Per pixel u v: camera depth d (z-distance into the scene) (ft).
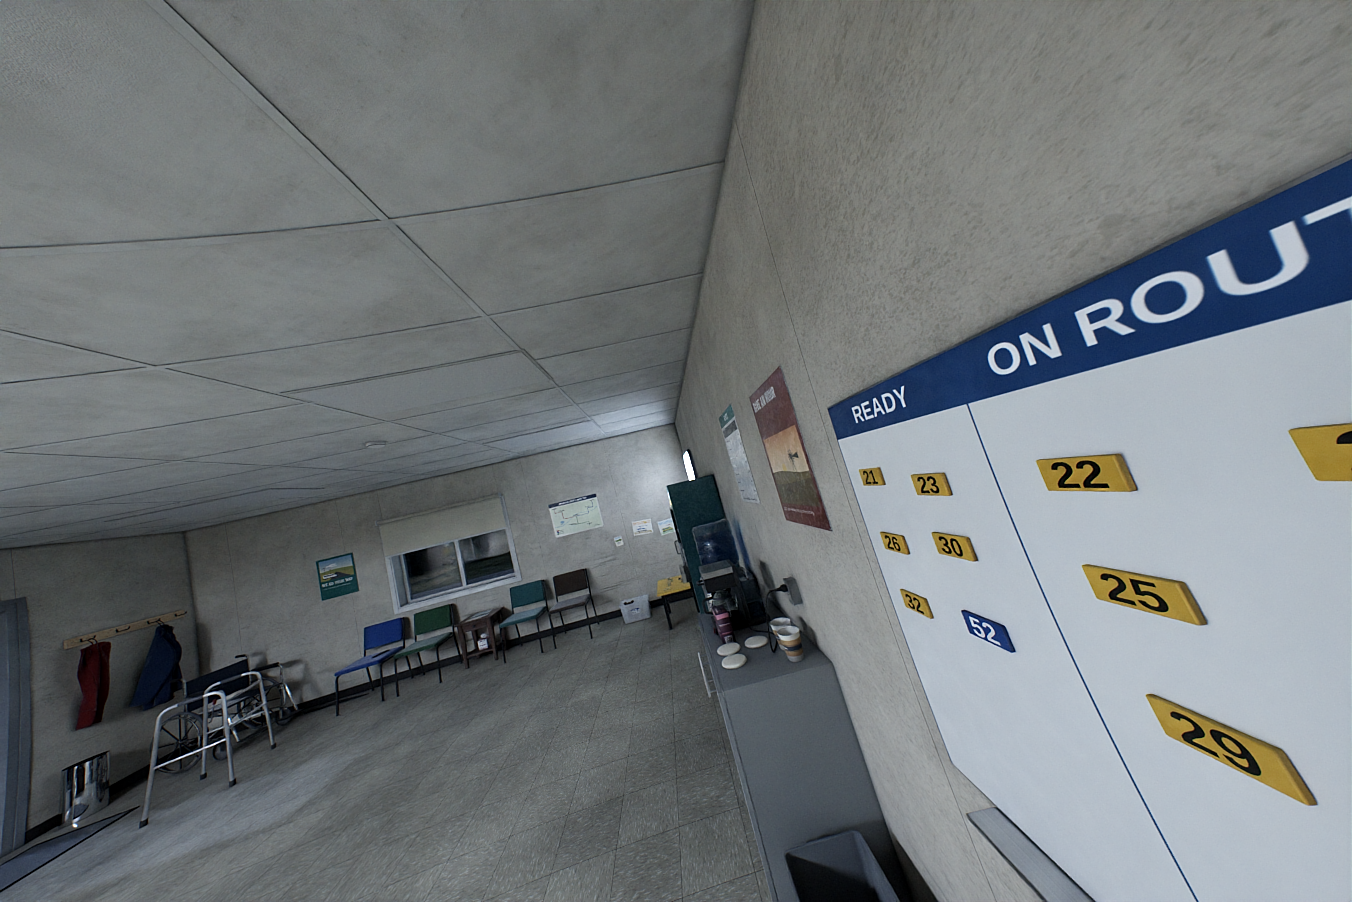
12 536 13.109
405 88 2.987
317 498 17.604
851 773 4.932
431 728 12.454
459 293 5.285
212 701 16.117
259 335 5.404
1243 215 1.055
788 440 4.360
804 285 3.147
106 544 16.216
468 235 4.358
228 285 4.479
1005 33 1.486
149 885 9.754
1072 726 1.883
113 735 15.492
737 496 8.277
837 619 4.438
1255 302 1.064
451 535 18.461
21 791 13.907
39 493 9.861
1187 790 1.556
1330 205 0.965
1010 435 1.705
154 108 2.942
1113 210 1.291
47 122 2.983
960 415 1.919
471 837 7.772
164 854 10.676
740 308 4.833
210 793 12.926
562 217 4.389
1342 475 1.012
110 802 14.756
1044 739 2.059
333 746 13.319
